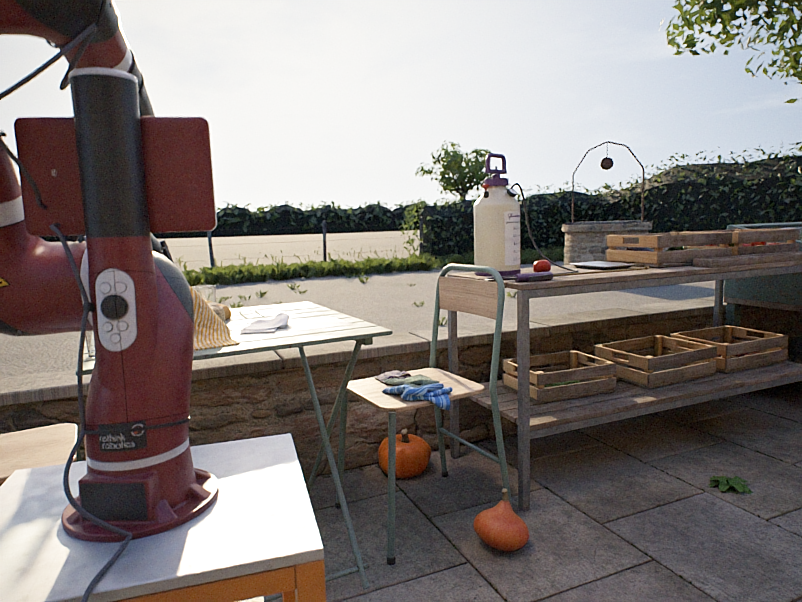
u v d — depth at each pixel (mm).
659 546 1683
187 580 653
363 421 2299
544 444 2475
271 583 685
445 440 2457
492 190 2108
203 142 796
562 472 2195
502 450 1810
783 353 2544
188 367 820
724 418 2720
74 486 890
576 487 2069
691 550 1657
